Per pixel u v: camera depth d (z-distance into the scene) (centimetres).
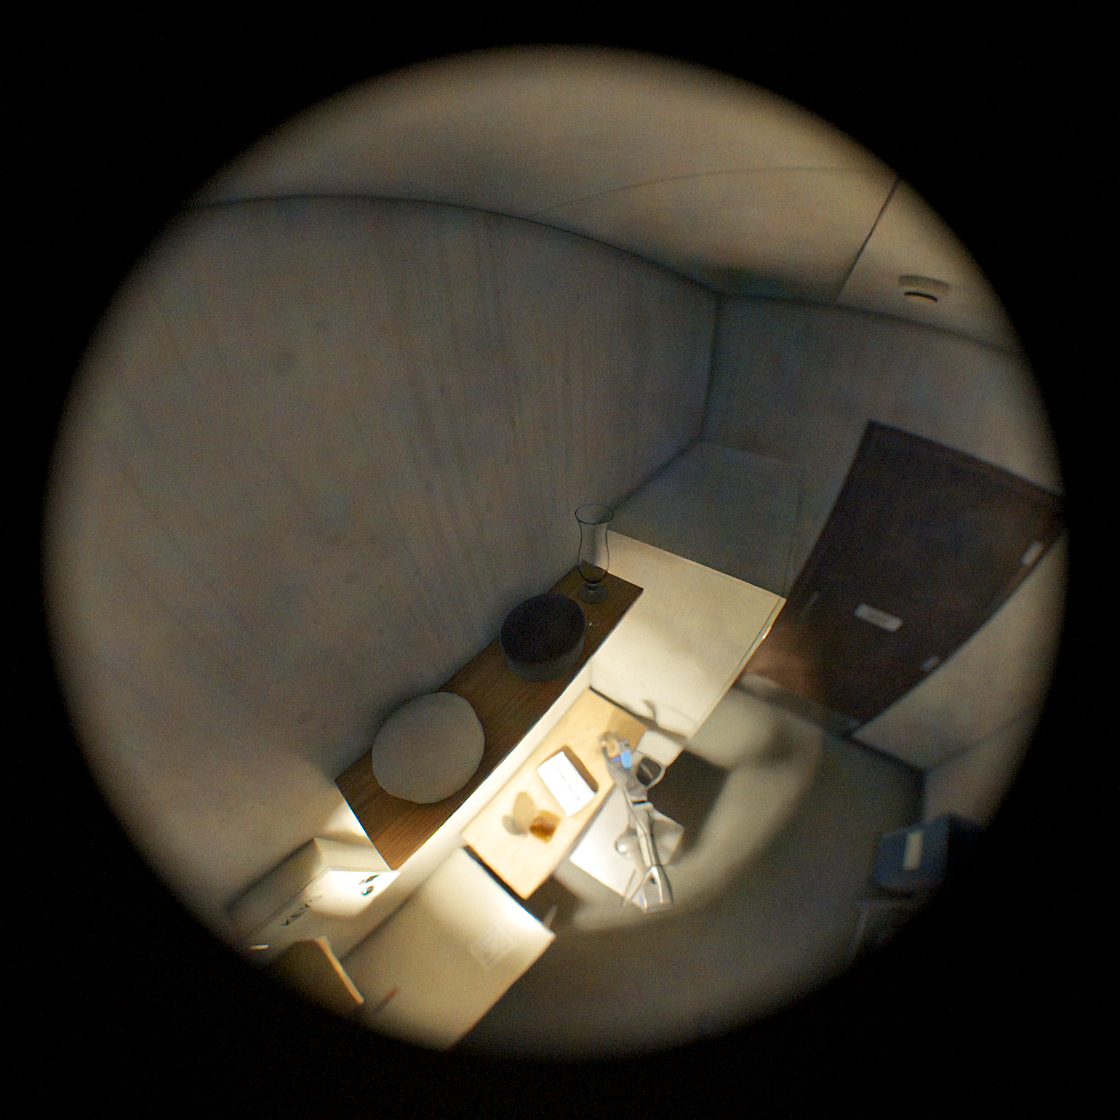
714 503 91.8
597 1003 78.9
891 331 69.1
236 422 21.2
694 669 91.0
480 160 17.8
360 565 37.4
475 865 93.1
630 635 103.1
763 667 189.1
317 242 19.2
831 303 76.5
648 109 11.4
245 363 19.8
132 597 17.1
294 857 37.8
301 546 30.5
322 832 43.2
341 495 32.4
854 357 82.7
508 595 65.9
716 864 127.8
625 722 125.4
